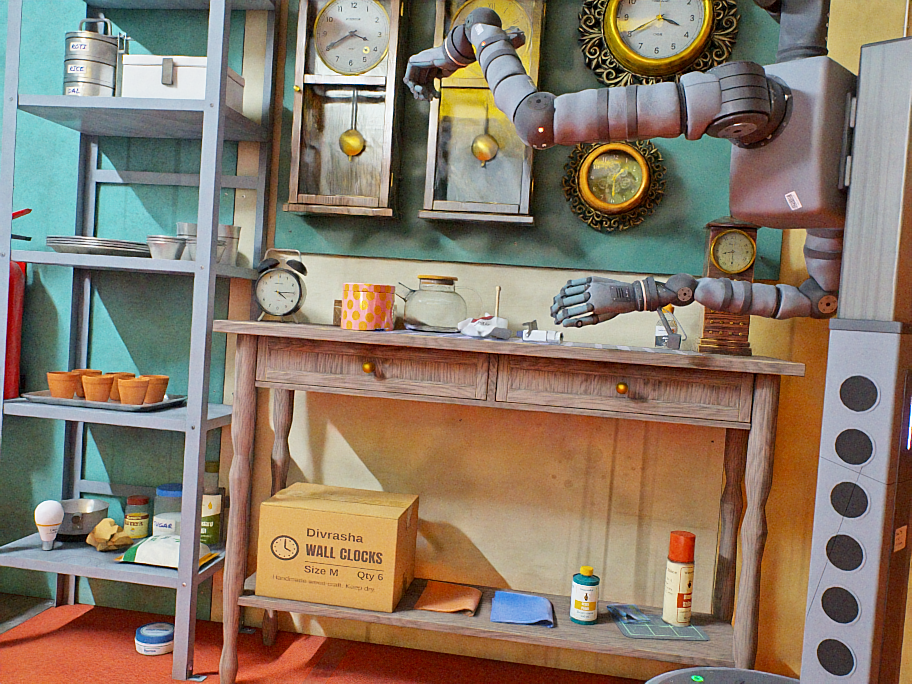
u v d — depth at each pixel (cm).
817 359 179.7
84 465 208.9
